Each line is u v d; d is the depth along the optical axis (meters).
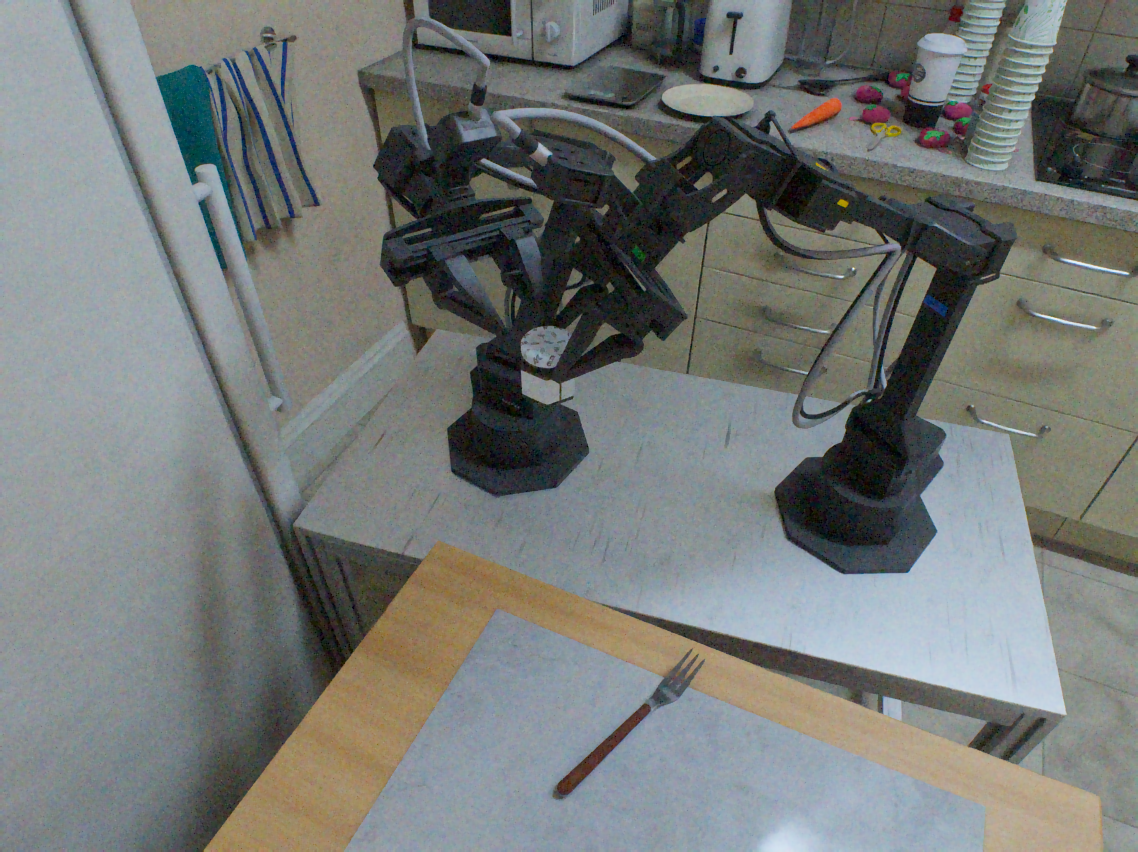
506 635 0.811
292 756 0.709
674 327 0.529
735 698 0.760
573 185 0.494
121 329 0.686
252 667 1.024
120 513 0.745
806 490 1.035
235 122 1.403
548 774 0.700
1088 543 1.819
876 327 0.941
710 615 0.893
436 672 0.778
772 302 1.712
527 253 0.635
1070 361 1.498
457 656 0.793
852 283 1.599
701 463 1.085
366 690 0.762
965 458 1.098
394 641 0.805
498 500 1.027
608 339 0.573
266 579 0.998
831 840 0.657
